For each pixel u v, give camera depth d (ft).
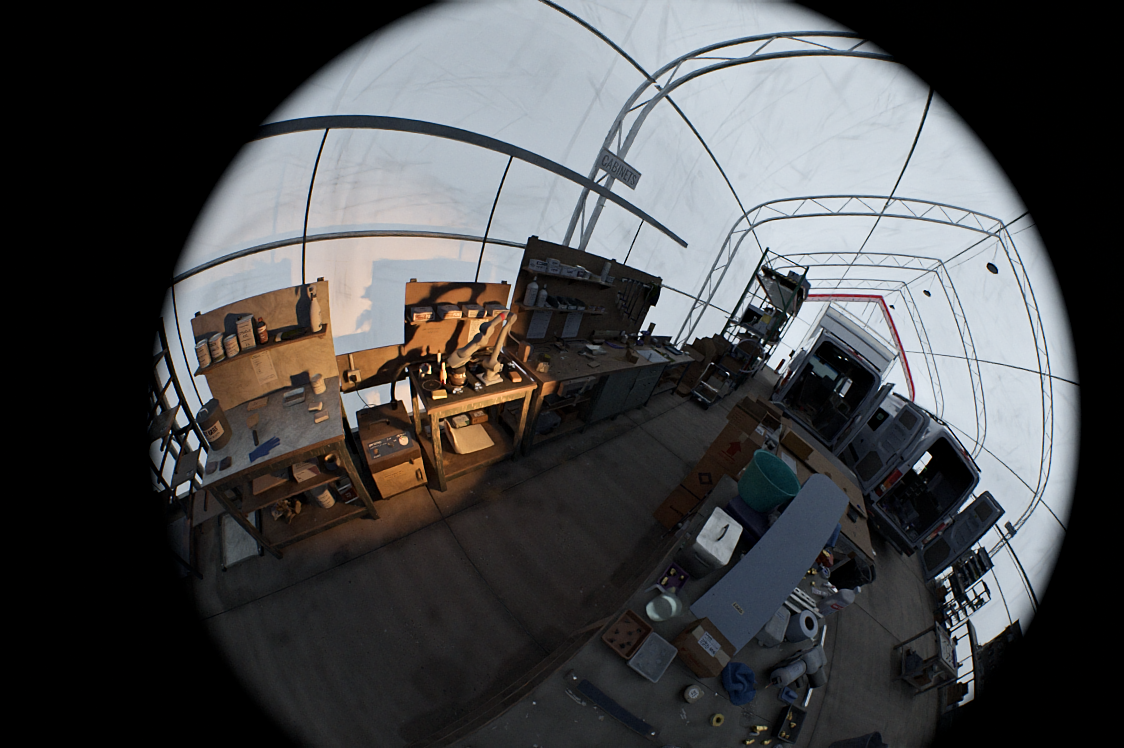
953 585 5.611
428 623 3.273
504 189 4.627
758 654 2.361
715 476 6.141
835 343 13.727
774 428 8.992
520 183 4.758
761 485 4.090
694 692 1.779
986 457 8.445
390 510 4.664
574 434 9.562
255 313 1.404
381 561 3.698
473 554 4.896
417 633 2.999
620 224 8.051
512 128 3.355
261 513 2.270
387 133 1.678
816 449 9.537
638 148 5.785
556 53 1.808
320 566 2.718
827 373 38.031
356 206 2.436
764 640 2.507
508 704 1.945
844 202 8.721
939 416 19.285
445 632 3.298
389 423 4.401
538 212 5.776
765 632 2.500
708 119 5.166
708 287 16.847
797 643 2.537
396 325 5.028
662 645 2.298
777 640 2.387
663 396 15.062
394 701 1.639
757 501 4.234
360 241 3.040
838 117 2.787
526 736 1.097
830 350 18.971
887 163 3.697
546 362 6.320
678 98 4.135
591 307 7.786
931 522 8.181
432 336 5.032
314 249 2.262
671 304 14.757
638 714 1.554
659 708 1.642
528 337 7.347
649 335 12.093
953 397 15.247
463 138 2.459
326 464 3.077
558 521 6.498
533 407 6.735
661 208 8.695
